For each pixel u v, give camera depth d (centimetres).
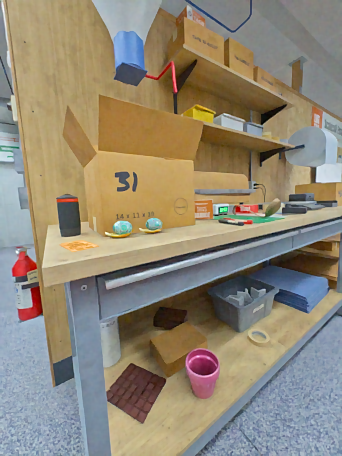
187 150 68.7
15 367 115.6
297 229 90.4
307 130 188.0
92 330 41.2
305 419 83.2
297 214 100.1
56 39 91.3
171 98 129.1
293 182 234.8
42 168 92.1
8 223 451.7
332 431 78.7
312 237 104.1
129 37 65.5
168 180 67.4
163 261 50.4
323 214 99.5
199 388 73.1
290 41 198.2
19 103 87.2
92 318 41.0
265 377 87.3
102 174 54.7
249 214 110.1
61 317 101.8
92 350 41.5
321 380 100.3
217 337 107.4
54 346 101.0
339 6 188.9
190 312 132.0
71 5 93.5
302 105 232.4
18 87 84.9
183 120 62.0
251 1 152.4
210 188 125.2
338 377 101.6
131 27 65.1
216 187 128.7
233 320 111.4
